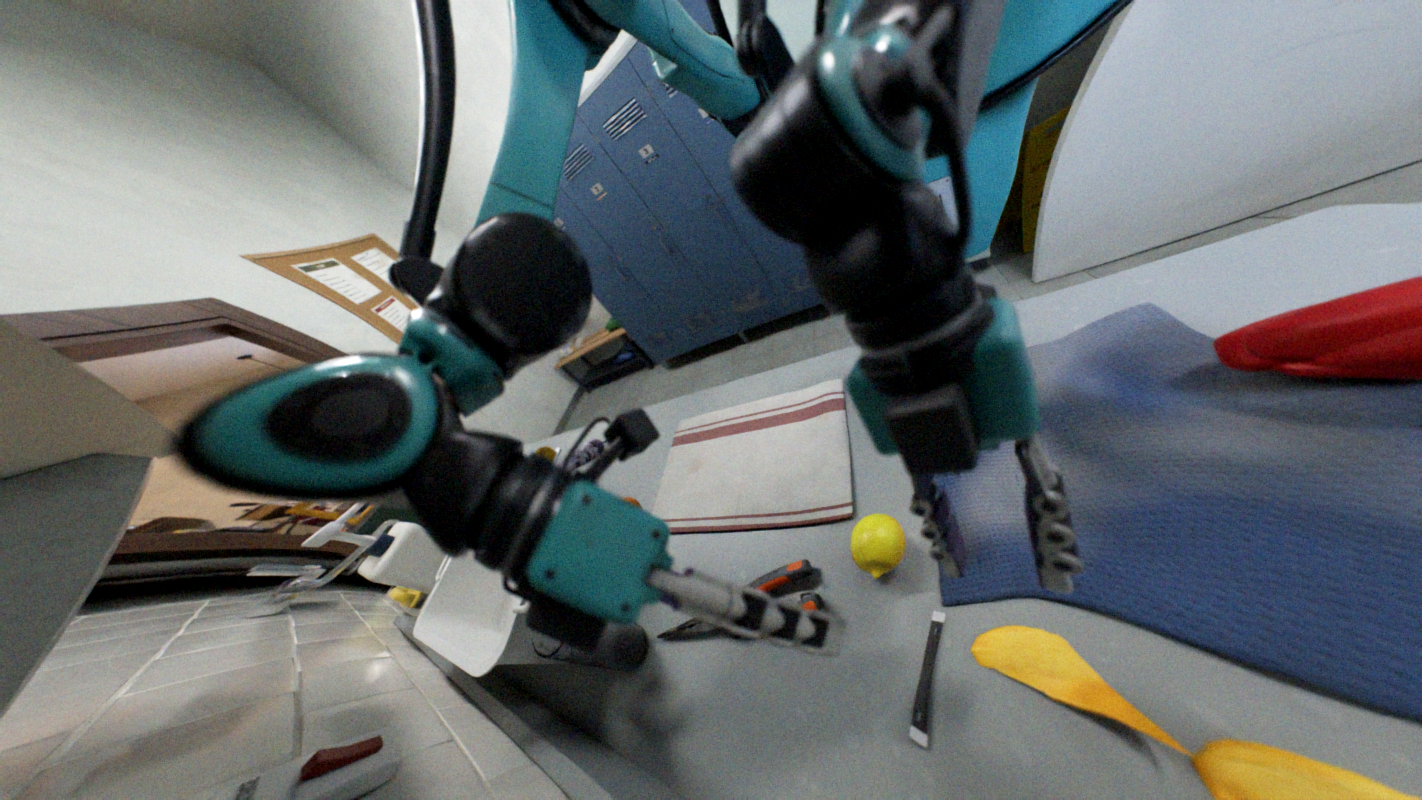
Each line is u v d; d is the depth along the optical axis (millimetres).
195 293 1534
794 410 556
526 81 199
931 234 105
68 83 1585
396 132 1947
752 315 2224
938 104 86
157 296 1489
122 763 350
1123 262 1231
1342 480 227
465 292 133
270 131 1850
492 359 152
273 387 100
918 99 86
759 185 123
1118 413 287
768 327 2447
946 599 279
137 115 1636
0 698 349
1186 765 191
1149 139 1008
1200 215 1134
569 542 127
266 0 1709
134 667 545
